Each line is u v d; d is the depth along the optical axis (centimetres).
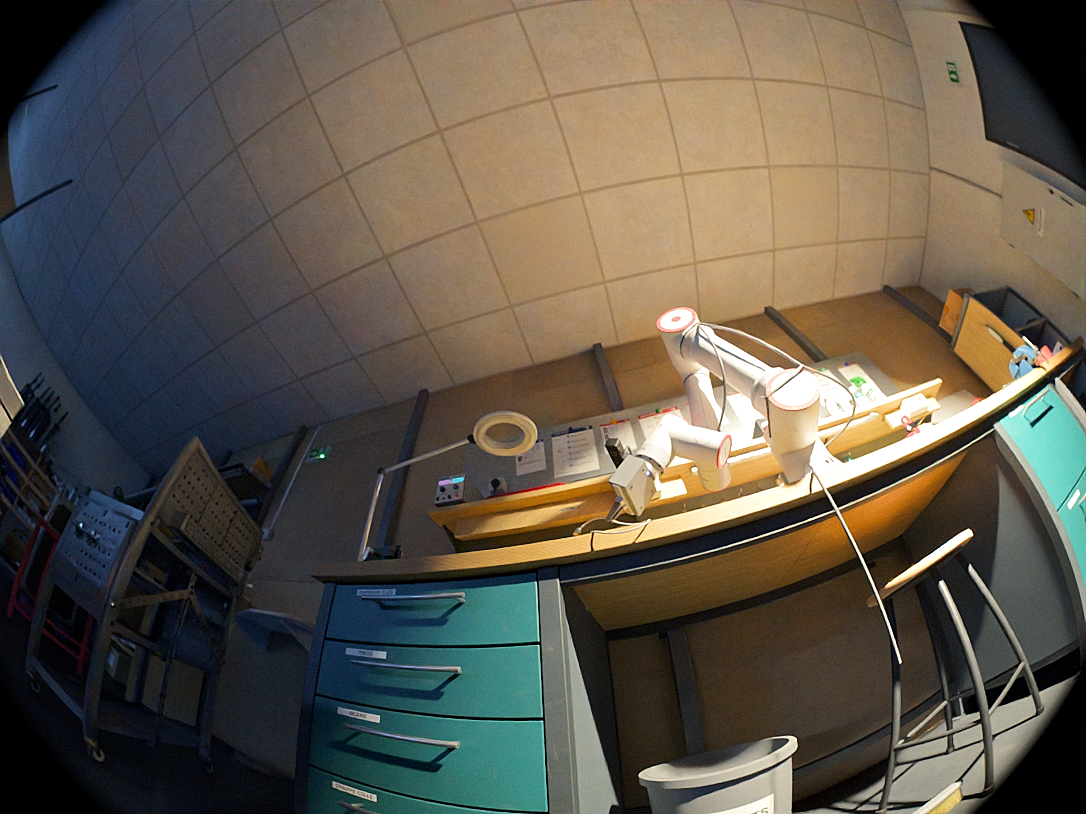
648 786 42.0
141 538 59.4
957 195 113.3
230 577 97.8
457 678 52.5
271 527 210.1
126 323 197.2
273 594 166.4
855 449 126.2
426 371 261.2
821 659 80.9
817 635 88.1
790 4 74.9
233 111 116.0
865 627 80.7
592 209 187.8
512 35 115.7
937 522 68.7
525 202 184.3
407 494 201.5
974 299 104.2
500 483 170.8
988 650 28.9
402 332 238.1
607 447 83.1
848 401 134.3
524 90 139.4
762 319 228.1
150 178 124.1
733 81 126.5
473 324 237.2
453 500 141.2
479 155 164.2
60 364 203.1
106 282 164.4
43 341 170.6
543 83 136.6
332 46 104.9
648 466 77.4
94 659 25.7
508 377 260.0
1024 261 71.8
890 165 138.9
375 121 143.7
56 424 191.0
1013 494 35.8
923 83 74.4
